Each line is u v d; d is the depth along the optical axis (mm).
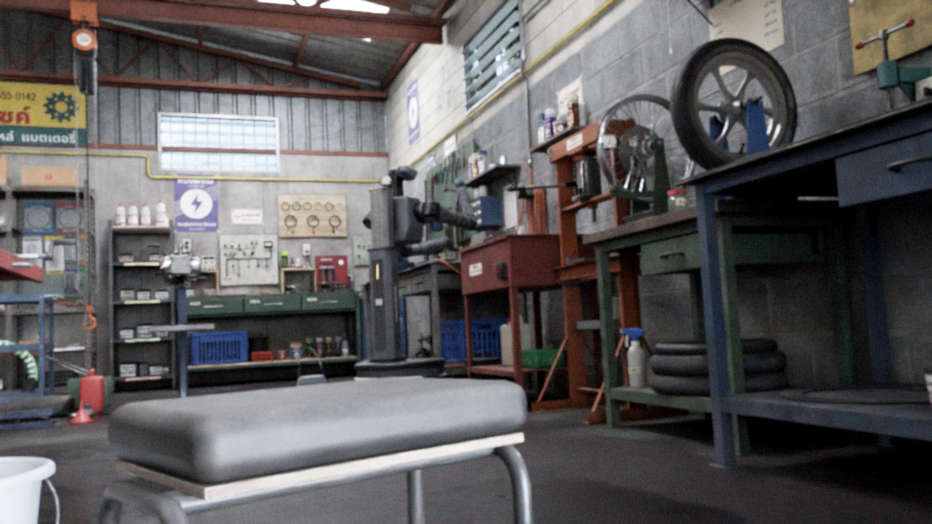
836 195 2484
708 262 2293
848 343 2614
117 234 7776
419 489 985
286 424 646
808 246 2668
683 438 2816
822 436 2723
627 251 3280
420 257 7641
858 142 1782
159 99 8115
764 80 2746
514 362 3915
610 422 3181
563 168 4023
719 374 2268
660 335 3740
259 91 8400
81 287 7162
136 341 7741
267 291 8226
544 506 1877
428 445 750
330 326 8412
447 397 758
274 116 8482
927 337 2392
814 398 2073
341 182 8602
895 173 1686
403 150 8222
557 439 2936
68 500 2278
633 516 1742
